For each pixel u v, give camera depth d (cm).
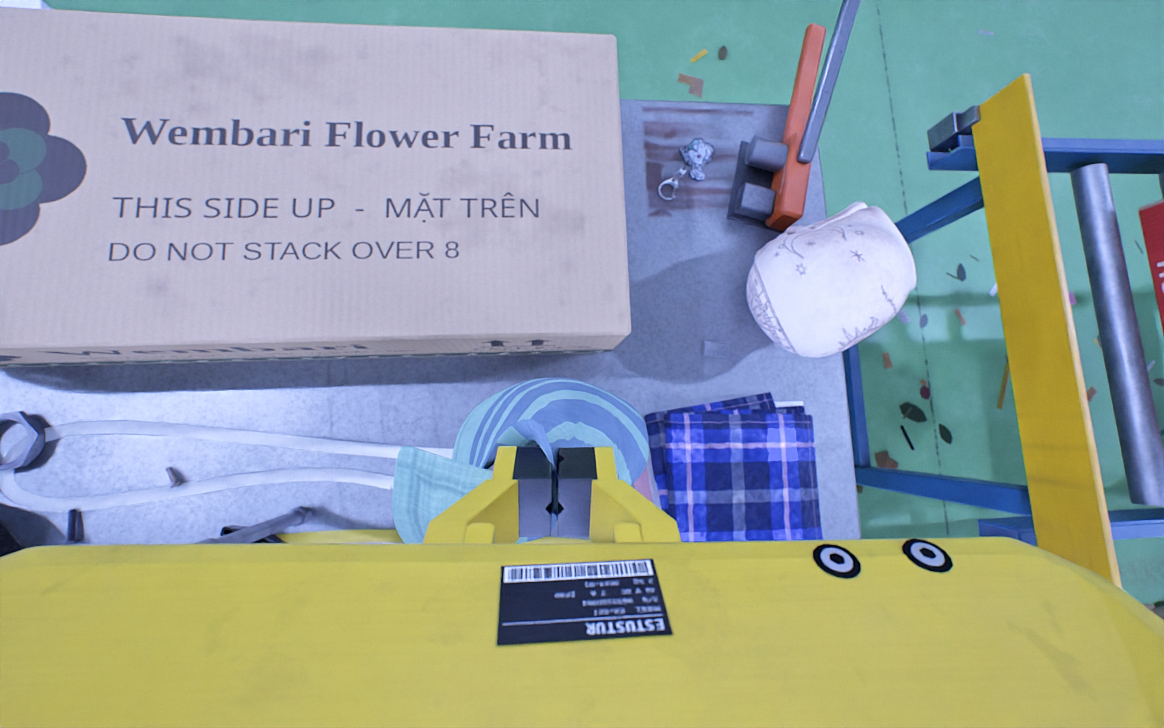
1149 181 160.5
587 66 46.8
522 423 14.6
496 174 44.3
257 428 53.1
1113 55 166.3
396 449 54.2
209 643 7.7
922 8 160.9
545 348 49.6
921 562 9.8
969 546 10.3
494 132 44.9
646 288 59.9
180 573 8.8
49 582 8.5
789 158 59.2
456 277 42.6
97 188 40.6
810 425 59.0
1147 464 66.5
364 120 43.8
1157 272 69.5
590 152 45.6
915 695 7.5
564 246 44.0
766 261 50.0
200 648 7.6
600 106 46.3
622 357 58.4
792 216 58.2
